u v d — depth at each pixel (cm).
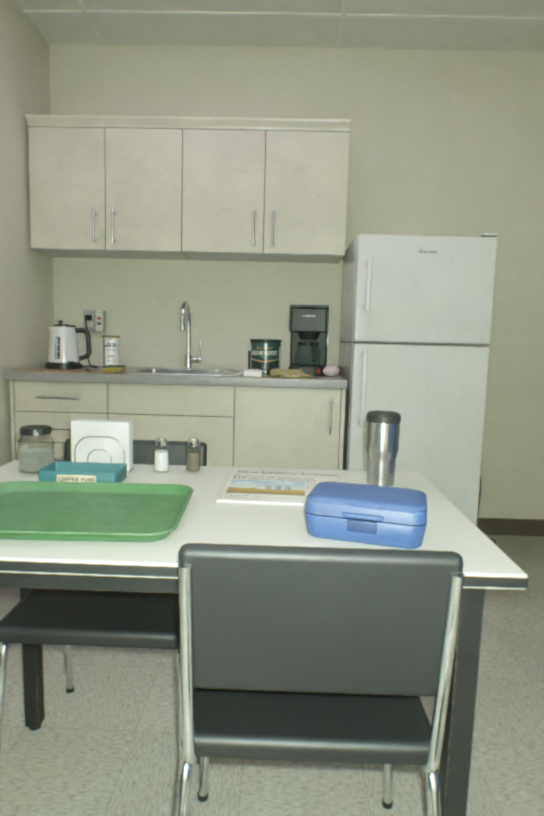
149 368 299.2
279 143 266.3
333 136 265.4
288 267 304.8
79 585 91.6
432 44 284.4
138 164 268.9
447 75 290.8
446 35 275.6
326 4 252.8
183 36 283.0
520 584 84.1
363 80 292.1
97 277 307.7
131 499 116.7
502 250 301.1
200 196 270.1
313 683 82.5
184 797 87.5
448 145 295.1
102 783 135.1
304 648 80.8
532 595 243.6
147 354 312.3
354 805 130.6
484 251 239.6
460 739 92.4
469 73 290.5
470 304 242.5
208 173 268.7
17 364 269.2
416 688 82.3
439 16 258.7
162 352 312.0
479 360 245.4
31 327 283.2
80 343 312.4
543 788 136.7
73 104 296.7
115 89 295.4
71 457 155.0
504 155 295.1
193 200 270.4
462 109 292.8
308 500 97.4
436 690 81.3
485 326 243.5
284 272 305.2
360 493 99.4
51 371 255.7
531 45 282.3
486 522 319.7
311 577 77.5
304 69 292.1
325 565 76.9
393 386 247.6
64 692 169.4
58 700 165.6
